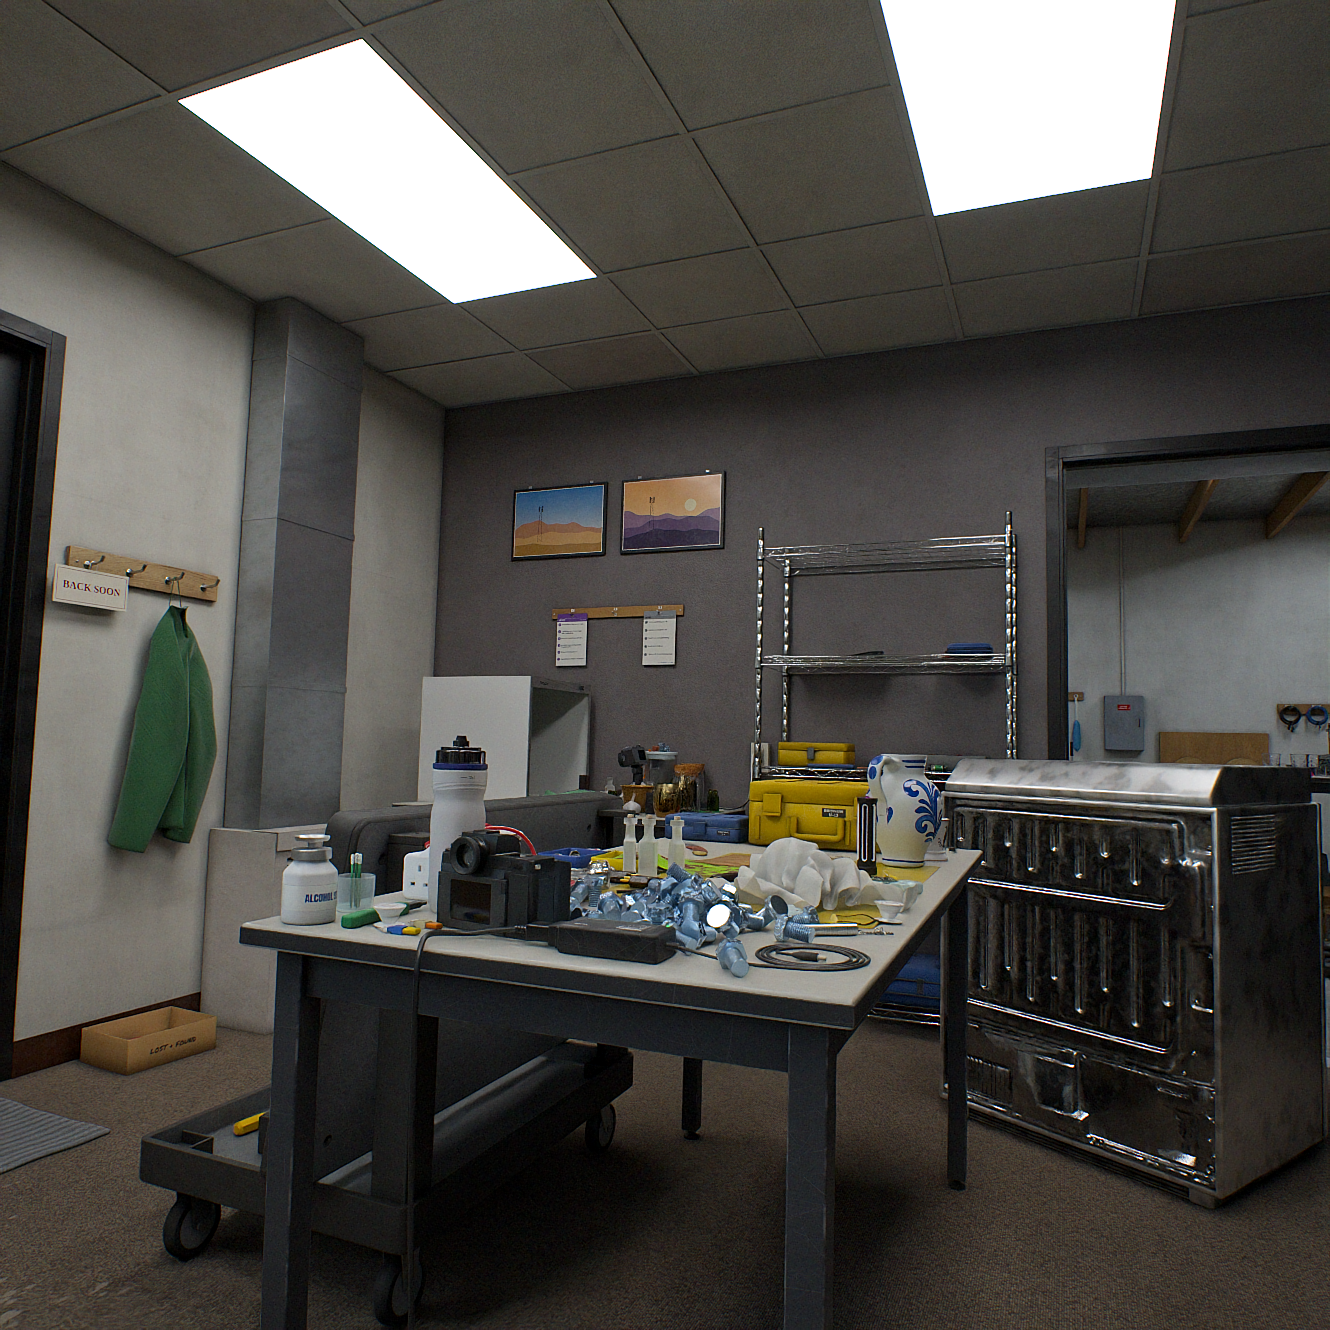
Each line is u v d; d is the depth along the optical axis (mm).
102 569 2934
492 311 3562
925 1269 1816
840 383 3874
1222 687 7907
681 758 4003
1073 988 2353
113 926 2977
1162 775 2250
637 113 2415
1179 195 2701
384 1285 1566
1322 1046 2400
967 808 2639
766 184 2711
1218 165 2545
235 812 3355
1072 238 2948
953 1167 2157
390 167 2655
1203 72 2205
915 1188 2157
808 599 3850
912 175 2648
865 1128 2498
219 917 3265
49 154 2628
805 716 3815
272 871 3192
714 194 2767
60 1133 2304
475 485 4517
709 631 4002
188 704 3034
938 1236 1942
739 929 1179
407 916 1239
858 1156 2323
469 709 3759
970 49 2147
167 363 3176
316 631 3572
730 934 1140
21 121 2484
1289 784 2377
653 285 3329
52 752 2801
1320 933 2423
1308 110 2321
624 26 2117
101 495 2953
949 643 3625
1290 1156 2252
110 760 2975
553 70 2264
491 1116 2047
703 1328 1615
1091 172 2593
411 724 4364
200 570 3296
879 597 3742
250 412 3489
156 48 2209
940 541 3669
